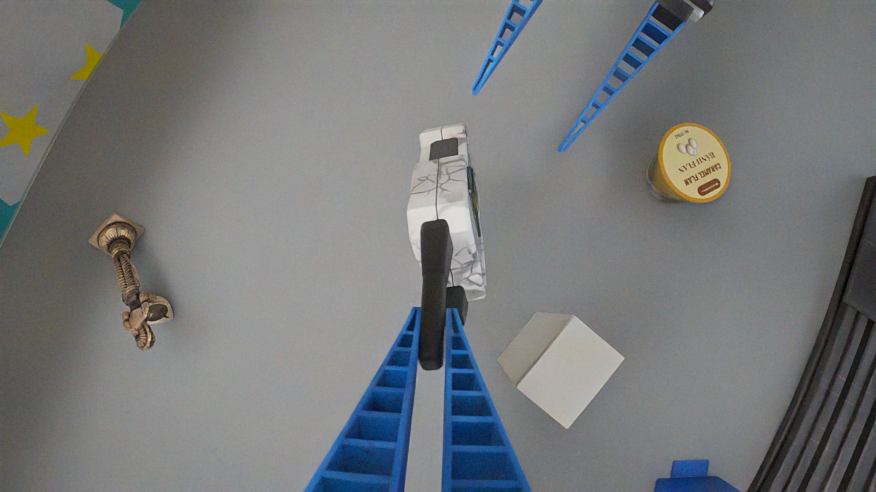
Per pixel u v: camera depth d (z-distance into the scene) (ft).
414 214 0.721
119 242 1.298
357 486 0.310
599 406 1.250
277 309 1.347
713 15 1.408
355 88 1.435
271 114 1.442
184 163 1.439
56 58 1.341
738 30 1.394
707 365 1.243
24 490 1.305
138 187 1.440
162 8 1.556
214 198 1.412
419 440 1.268
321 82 1.447
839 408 1.105
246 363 1.329
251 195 1.405
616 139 1.360
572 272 1.311
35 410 1.348
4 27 1.139
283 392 1.310
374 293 1.337
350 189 1.387
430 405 1.281
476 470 0.351
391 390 0.422
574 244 1.322
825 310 1.233
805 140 1.320
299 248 1.370
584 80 1.394
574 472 1.225
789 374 1.214
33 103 1.341
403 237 1.356
